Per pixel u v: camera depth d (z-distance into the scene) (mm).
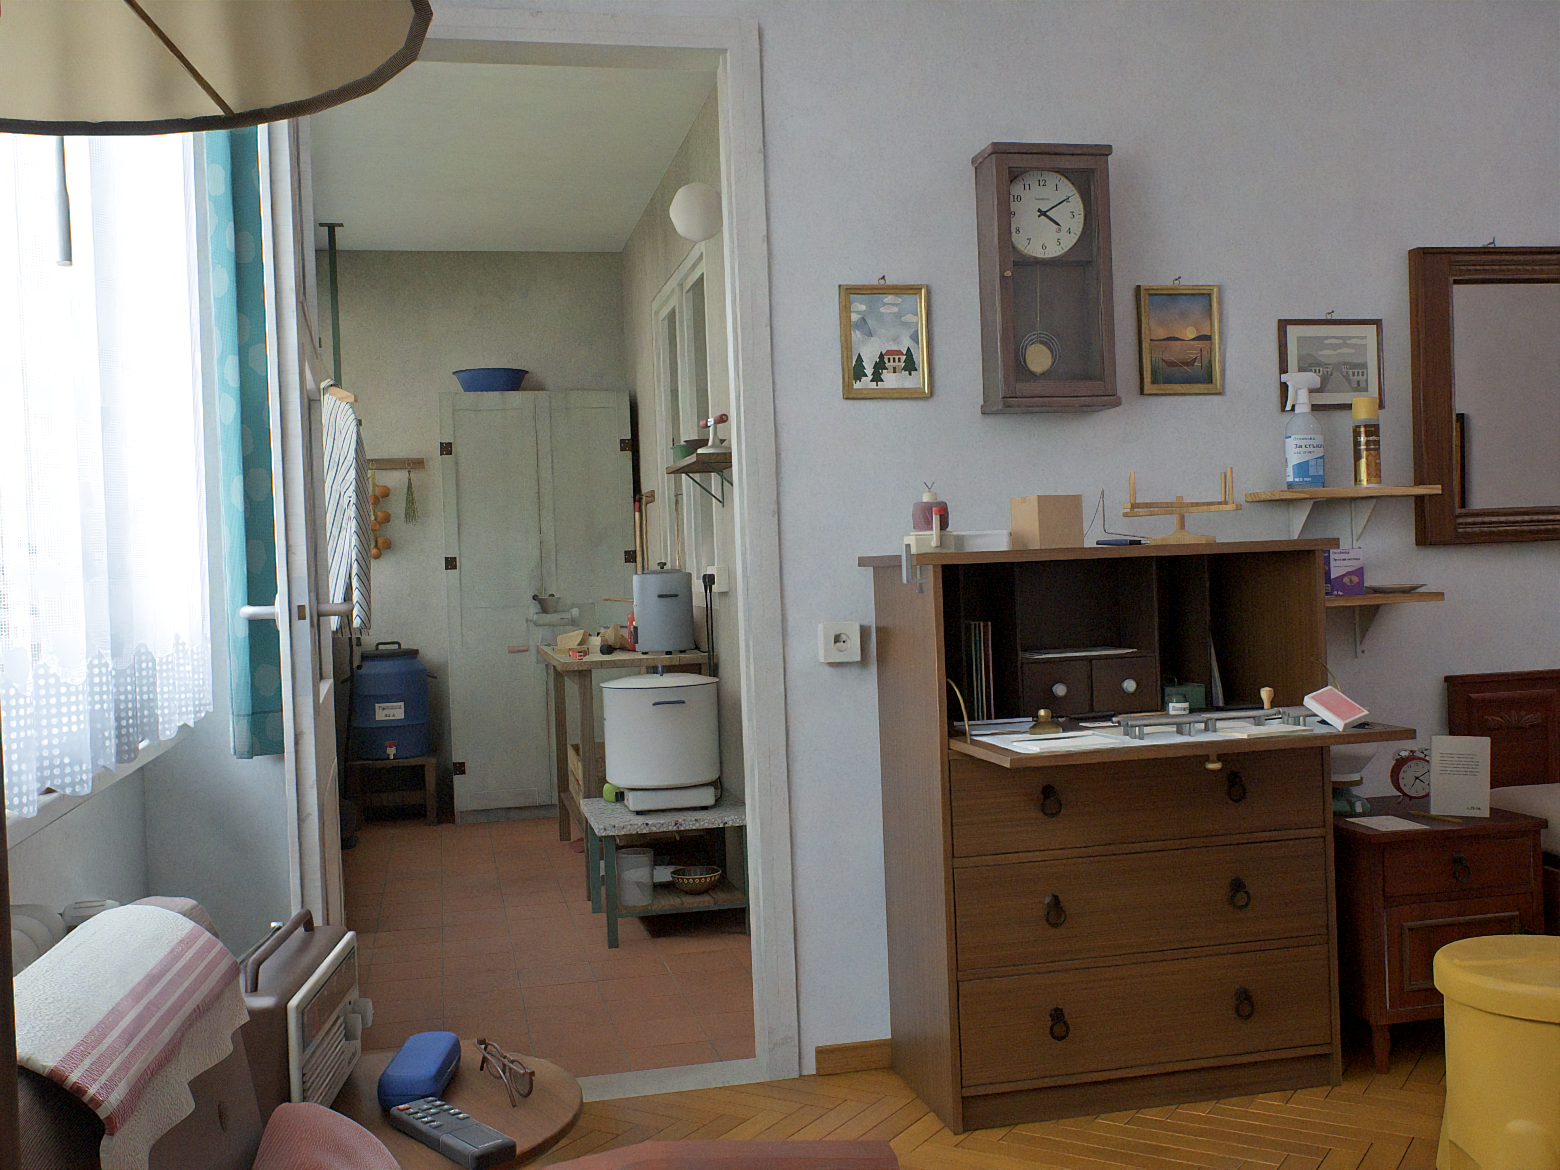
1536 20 3600
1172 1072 2961
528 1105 1538
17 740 1453
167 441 2308
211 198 2652
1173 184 3398
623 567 6769
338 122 4973
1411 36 3527
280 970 1481
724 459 4367
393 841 6282
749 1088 3151
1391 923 3066
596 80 4650
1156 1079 2954
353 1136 1120
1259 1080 3002
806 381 3215
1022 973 2881
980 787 2860
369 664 6628
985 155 3207
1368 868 3067
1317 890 3015
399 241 6764
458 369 7010
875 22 3245
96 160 1881
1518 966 2430
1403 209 3524
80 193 1750
